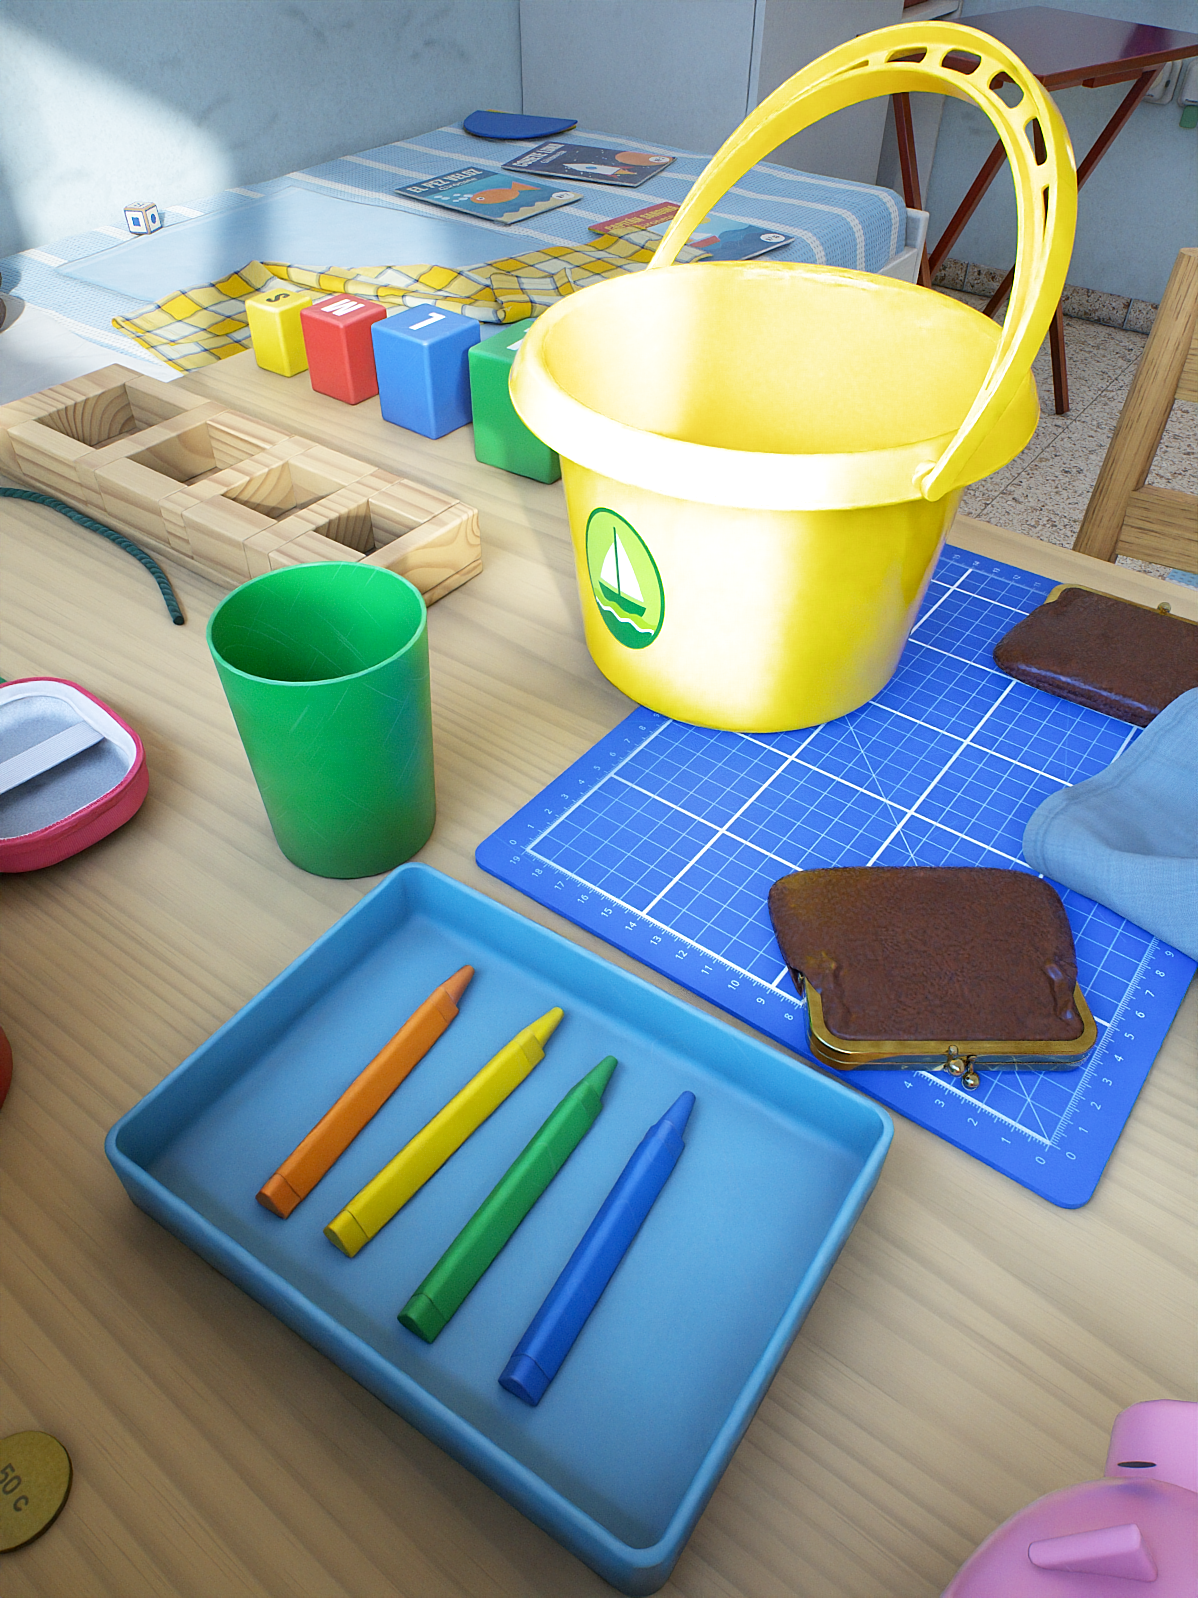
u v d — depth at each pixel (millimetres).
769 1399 274
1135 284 2634
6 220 1584
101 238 1603
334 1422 270
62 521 577
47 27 1524
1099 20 2016
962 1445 267
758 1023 350
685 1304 287
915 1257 300
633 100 2120
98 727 427
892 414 473
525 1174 302
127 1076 339
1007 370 332
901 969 347
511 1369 268
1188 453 2234
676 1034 334
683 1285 290
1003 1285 295
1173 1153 322
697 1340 280
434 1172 311
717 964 367
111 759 430
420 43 2015
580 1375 274
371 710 347
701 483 349
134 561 549
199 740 452
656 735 450
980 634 501
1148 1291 294
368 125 1999
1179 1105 333
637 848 405
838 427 493
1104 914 383
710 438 508
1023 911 363
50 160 1598
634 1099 330
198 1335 285
